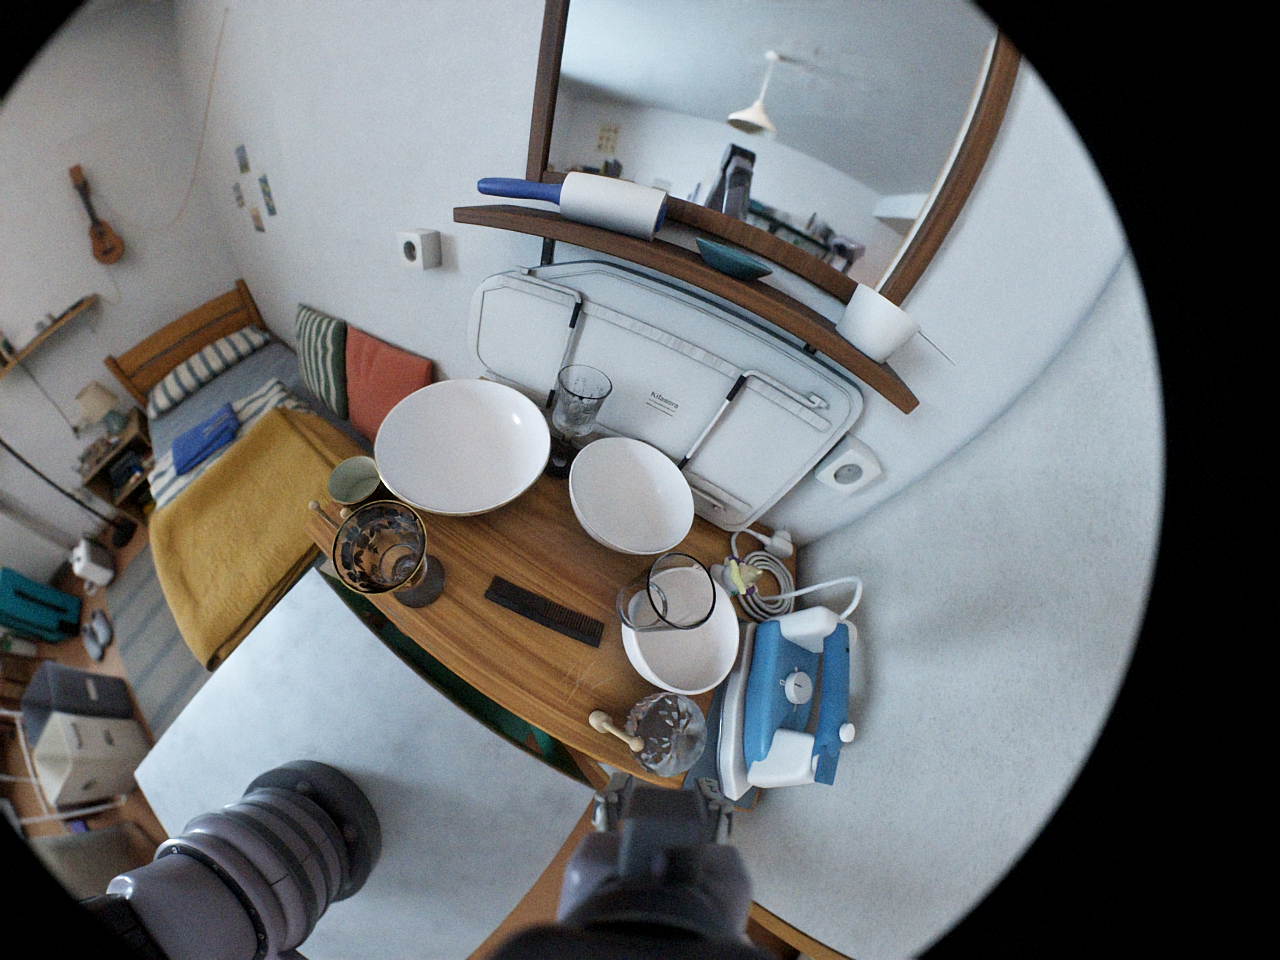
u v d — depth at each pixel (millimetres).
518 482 387
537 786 253
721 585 326
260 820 97
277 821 108
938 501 172
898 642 154
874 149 82
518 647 294
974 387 120
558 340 396
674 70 128
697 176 196
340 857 117
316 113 300
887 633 174
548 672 279
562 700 260
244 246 873
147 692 459
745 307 192
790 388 264
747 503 365
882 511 262
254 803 114
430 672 707
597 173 242
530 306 387
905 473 229
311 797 172
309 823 130
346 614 368
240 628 402
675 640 301
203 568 444
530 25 136
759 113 123
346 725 269
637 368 358
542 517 406
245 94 276
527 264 383
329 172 405
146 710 411
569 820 223
